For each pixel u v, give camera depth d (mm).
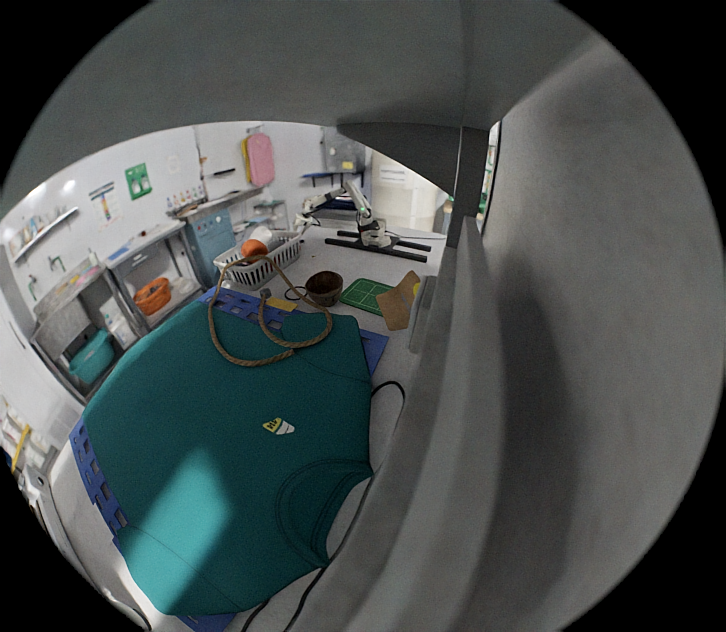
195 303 549
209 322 472
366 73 82
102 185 921
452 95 102
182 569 102
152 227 1656
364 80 94
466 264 175
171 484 204
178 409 307
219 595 89
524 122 179
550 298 135
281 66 63
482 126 179
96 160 724
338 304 563
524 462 102
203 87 60
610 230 63
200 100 76
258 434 293
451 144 243
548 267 145
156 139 1225
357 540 73
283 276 613
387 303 549
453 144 242
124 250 1227
